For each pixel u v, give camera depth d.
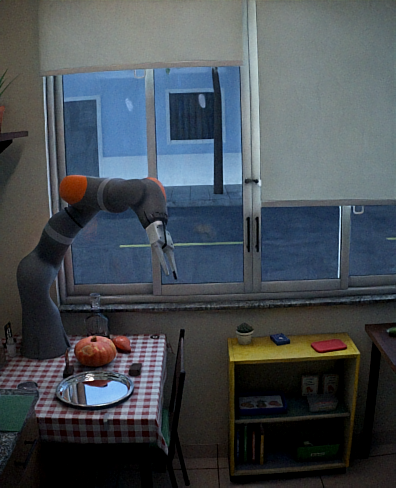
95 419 1.955
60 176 2.699
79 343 2.393
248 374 2.839
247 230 2.697
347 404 2.691
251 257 2.764
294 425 2.913
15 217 2.662
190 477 2.796
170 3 2.395
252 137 2.630
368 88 2.488
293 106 2.509
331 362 2.829
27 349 2.462
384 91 2.490
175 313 2.779
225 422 2.924
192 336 2.807
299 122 2.526
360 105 2.507
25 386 2.168
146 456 2.036
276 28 2.425
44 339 2.453
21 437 1.712
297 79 2.480
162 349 2.550
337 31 2.426
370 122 2.525
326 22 2.416
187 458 2.968
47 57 2.445
